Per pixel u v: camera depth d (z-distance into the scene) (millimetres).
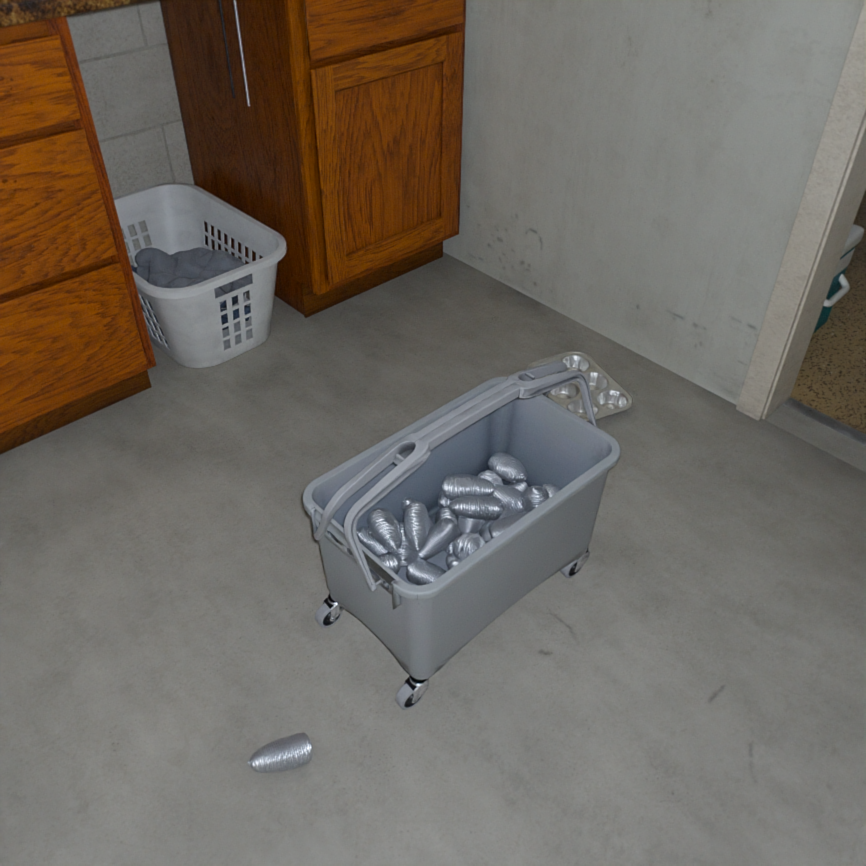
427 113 2166
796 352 1926
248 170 2217
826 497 1806
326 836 1248
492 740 1368
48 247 1642
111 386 2004
